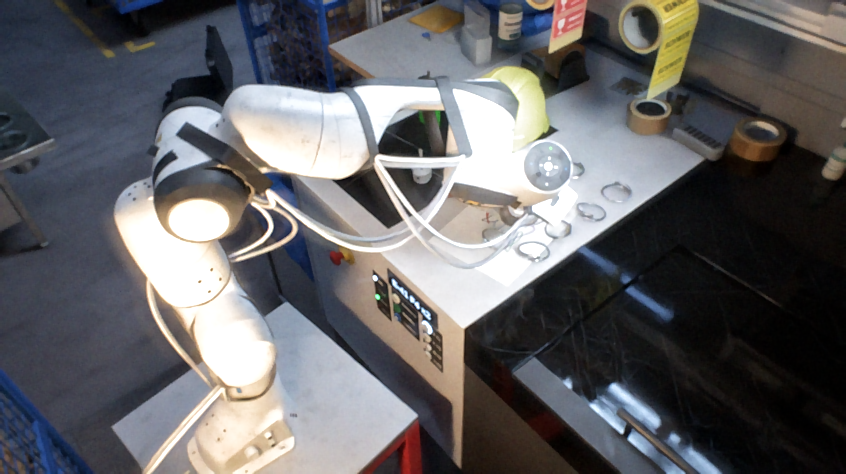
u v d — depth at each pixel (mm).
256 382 1113
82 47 4190
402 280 1357
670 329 1213
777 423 1071
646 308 1250
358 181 1539
